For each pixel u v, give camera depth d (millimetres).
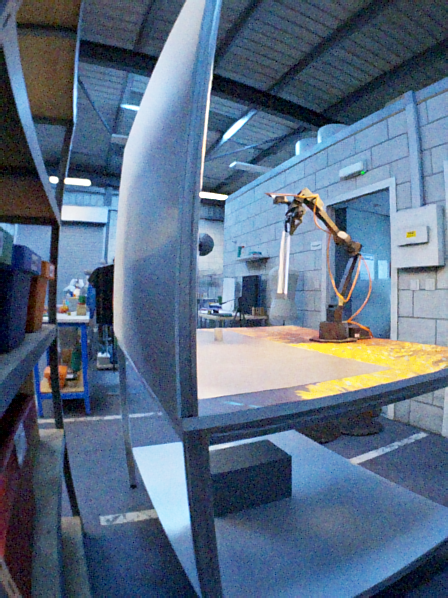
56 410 1145
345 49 5137
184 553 897
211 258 13166
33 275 775
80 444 2027
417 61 5081
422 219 2558
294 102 6947
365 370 909
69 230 10264
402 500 1250
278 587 779
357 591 758
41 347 769
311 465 1602
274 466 1273
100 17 4098
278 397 665
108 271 3760
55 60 797
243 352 1181
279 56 5416
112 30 4462
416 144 2650
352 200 3437
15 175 636
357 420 2825
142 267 823
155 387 671
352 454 2195
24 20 584
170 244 564
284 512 1189
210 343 1372
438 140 2531
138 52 4891
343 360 1056
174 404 533
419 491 1668
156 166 740
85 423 2414
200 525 533
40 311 984
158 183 698
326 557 922
